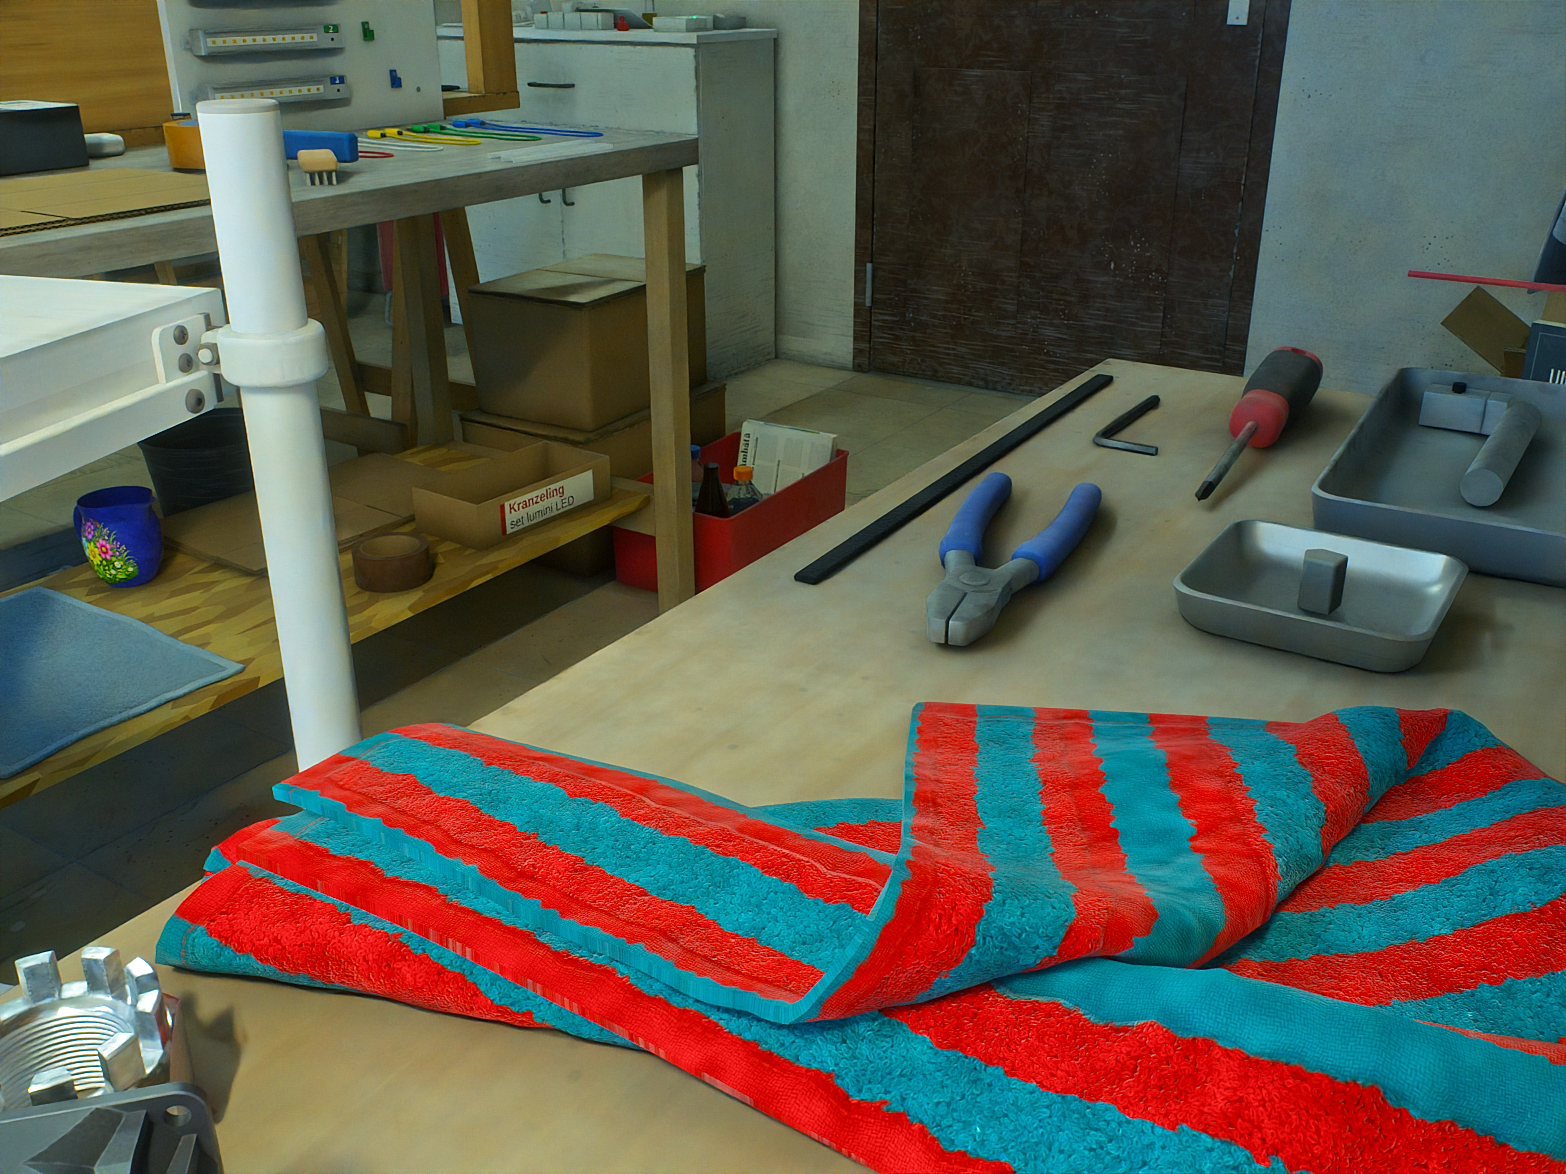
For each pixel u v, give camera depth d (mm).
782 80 3702
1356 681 491
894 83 3539
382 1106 309
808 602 553
